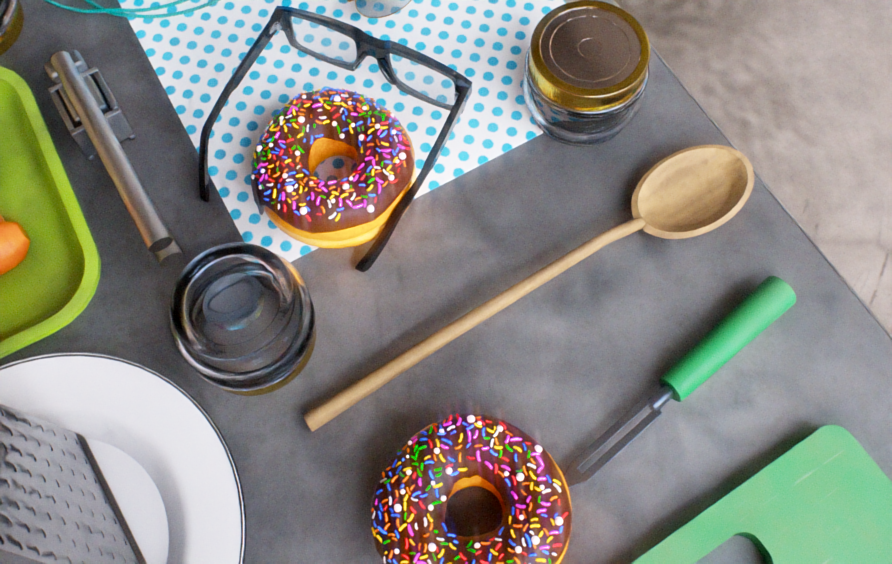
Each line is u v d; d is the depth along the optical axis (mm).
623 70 551
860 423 519
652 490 506
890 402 524
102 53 642
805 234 570
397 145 550
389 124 557
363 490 510
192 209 588
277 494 510
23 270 569
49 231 580
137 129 615
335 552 496
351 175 543
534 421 524
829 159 1574
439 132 606
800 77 1647
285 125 556
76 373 523
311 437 523
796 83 1642
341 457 518
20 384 521
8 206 588
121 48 644
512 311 553
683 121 607
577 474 503
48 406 518
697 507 502
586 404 527
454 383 535
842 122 1605
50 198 585
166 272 569
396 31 643
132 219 586
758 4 1719
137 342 550
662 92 618
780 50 1673
